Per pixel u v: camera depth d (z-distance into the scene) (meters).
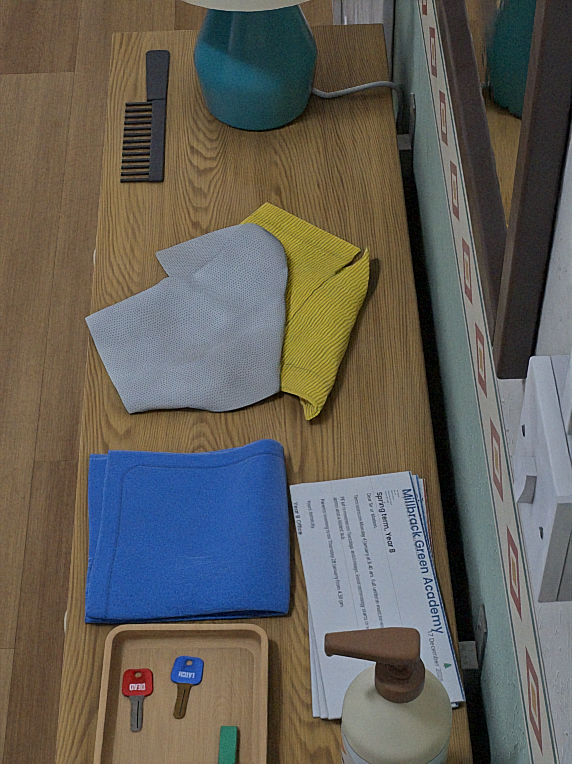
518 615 0.917
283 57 1.425
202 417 1.243
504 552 0.966
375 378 1.267
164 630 1.084
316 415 1.225
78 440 2.253
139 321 1.304
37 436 2.260
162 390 1.241
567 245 0.721
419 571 1.128
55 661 2.002
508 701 0.977
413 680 0.882
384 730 0.899
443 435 1.317
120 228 1.397
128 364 1.280
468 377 1.124
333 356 1.258
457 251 1.159
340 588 1.120
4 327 2.412
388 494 1.177
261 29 1.404
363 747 0.909
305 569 1.132
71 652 1.097
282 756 1.038
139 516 1.163
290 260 1.358
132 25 2.947
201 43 1.446
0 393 2.319
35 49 2.902
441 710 0.912
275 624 1.109
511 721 0.967
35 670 1.994
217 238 1.380
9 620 2.046
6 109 2.781
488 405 1.016
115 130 1.492
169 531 1.154
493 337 0.850
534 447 0.688
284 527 1.149
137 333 1.301
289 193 1.424
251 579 1.109
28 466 2.222
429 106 1.332
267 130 1.486
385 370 1.273
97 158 2.683
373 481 1.186
